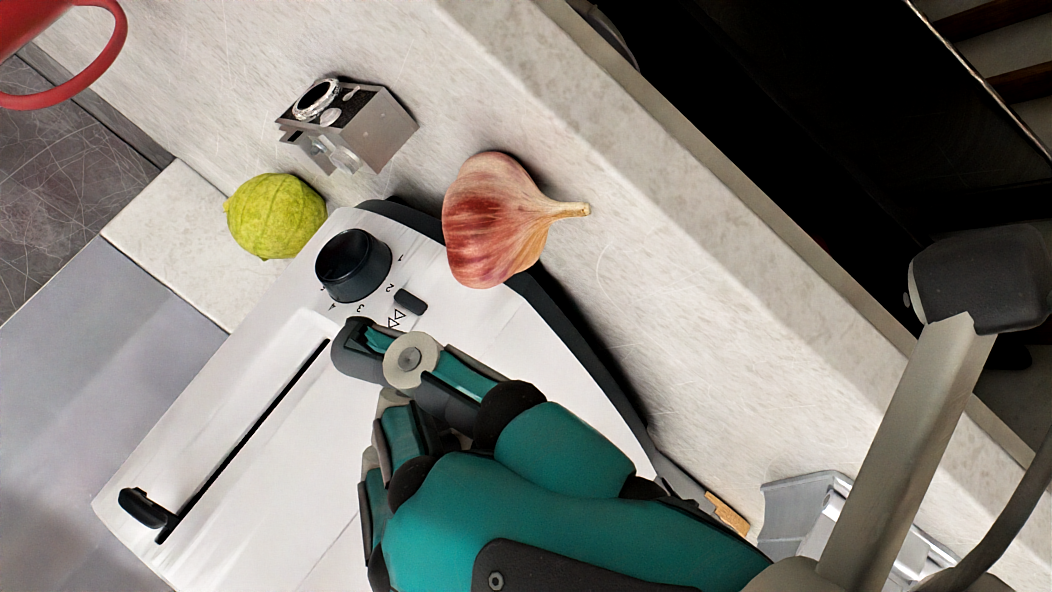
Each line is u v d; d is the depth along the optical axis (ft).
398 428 0.630
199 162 2.604
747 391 1.545
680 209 1.244
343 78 1.486
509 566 0.523
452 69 1.237
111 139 2.972
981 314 0.484
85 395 2.485
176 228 2.656
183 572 1.307
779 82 2.790
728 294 1.292
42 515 2.382
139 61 2.124
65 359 2.481
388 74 1.371
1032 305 0.473
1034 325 0.476
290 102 1.733
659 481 2.140
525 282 1.577
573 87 1.207
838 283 1.511
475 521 0.542
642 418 2.030
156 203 2.646
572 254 1.514
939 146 2.606
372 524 0.618
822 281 1.332
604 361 1.876
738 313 1.323
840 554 0.500
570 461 0.563
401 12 1.193
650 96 1.417
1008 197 2.588
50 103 1.605
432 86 1.316
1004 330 0.482
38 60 2.781
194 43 1.786
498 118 1.274
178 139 2.528
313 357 1.686
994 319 0.481
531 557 0.522
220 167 2.501
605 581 0.507
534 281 1.591
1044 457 0.457
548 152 1.267
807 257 1.492
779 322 1.282
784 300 1.292
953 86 2.398
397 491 0.568
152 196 2.645
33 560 2.352
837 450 1.520
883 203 2.042
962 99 2.416
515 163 1.326
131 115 2.634
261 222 2.008
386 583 0.563
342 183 1.954
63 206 2.867
